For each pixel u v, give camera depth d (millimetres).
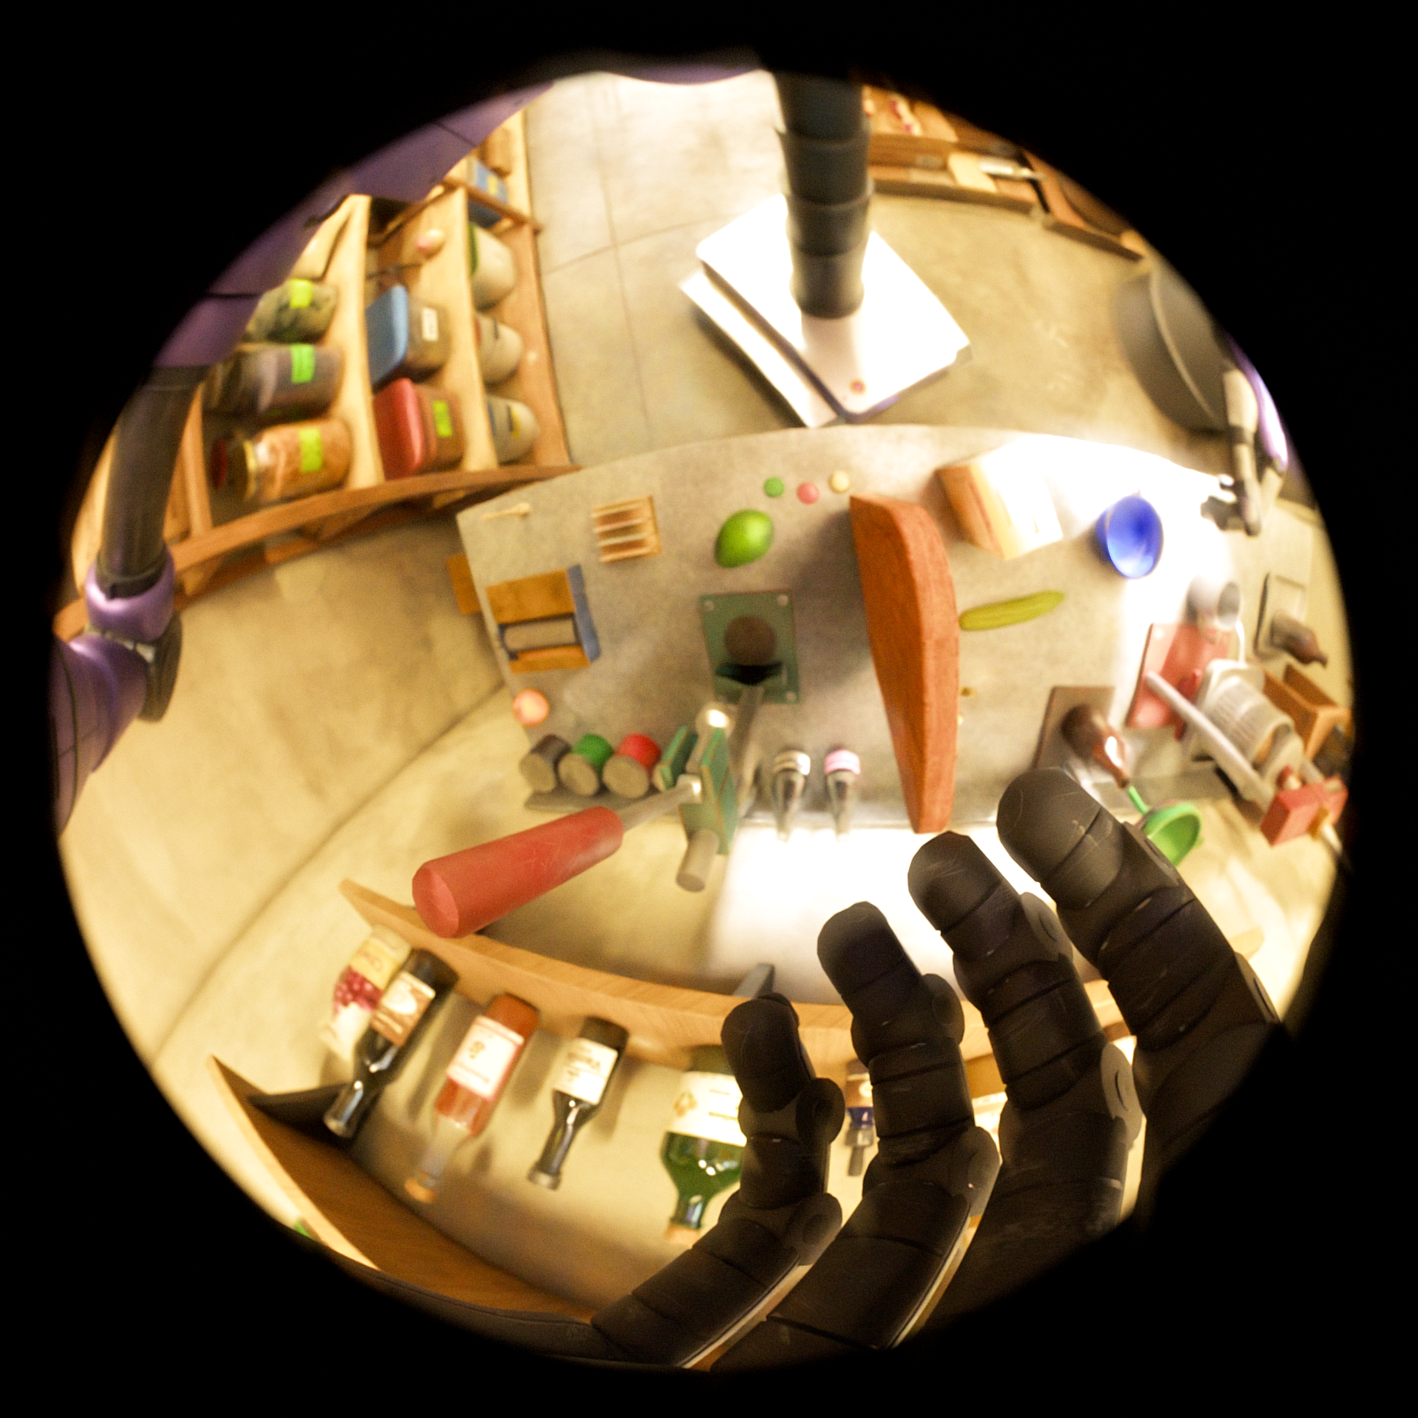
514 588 650
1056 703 556
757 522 510
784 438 499
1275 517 212
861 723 683
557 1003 345
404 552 1094
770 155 564
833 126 136
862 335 752
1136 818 510
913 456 465
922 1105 67
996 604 509
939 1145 57
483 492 1383
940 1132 59
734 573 614
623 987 303
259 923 576
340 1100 220
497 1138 305
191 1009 316
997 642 555
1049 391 817
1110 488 380
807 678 669
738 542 525
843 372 820
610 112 439
